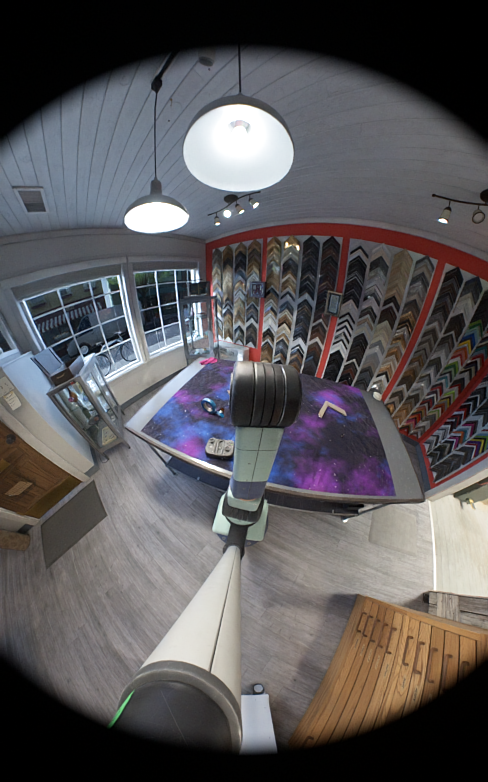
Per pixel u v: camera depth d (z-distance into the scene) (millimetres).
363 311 1222
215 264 1924
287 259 1361
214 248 1748
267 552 786
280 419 198
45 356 555
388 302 956
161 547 735
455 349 597
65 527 520
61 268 481
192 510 1063
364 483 495
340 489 498
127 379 1931
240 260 1690
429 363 897
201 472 1145
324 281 1300
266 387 182
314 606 369
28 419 436
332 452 657
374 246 694
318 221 829
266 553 779
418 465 1141
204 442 712
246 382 182
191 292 1997
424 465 1039
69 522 577
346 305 1330
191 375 1208
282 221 1021
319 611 329
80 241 482
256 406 184
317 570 604
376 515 849
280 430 218
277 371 194
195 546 800
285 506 923
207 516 1034
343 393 1063
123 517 851
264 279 1747
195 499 1153
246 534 428
